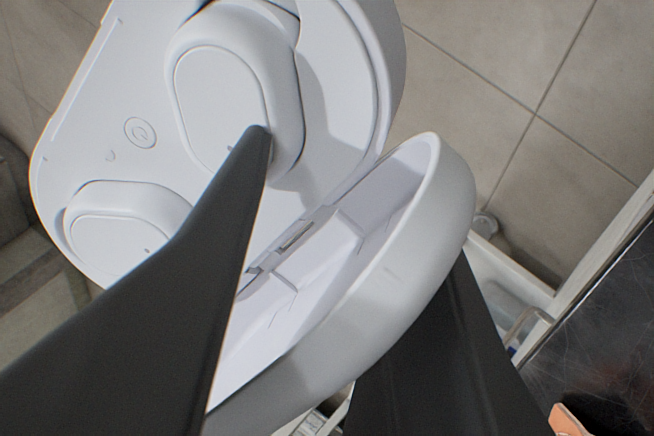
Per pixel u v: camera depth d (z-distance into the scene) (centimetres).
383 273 6.8
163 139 9.5
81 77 9.1
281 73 8.1
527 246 152.7
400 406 8.3
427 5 124.6
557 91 121.7
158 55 8.6
